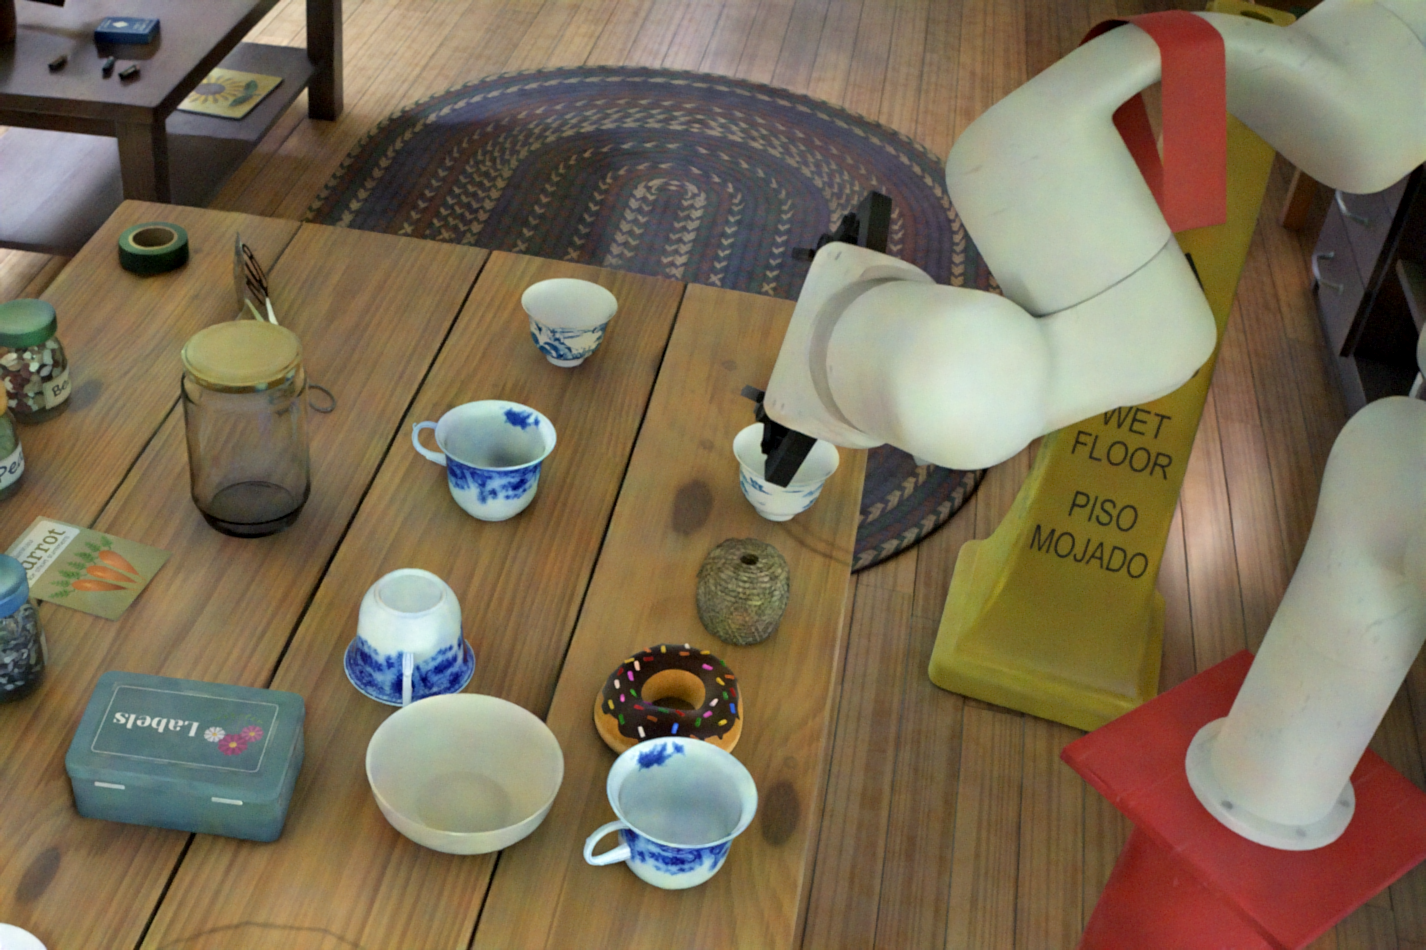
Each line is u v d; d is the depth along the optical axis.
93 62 2.541
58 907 0.991
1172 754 1.173
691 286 1.503
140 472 1.282
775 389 0.871
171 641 1.152
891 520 2.484
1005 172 0.641
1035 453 2.636
